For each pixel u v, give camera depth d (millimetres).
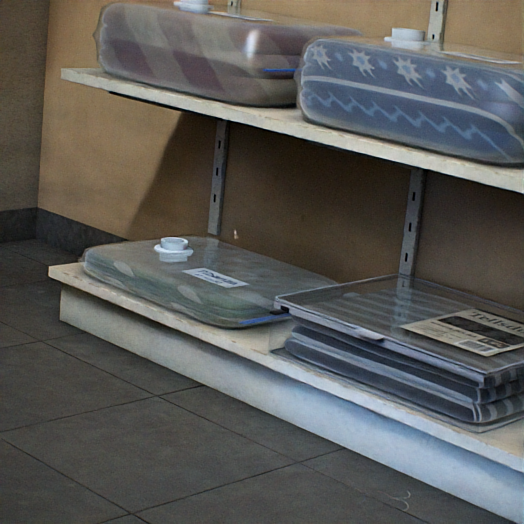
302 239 2383
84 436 1882
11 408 1957
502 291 2092
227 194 2506
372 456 1903
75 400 2015
